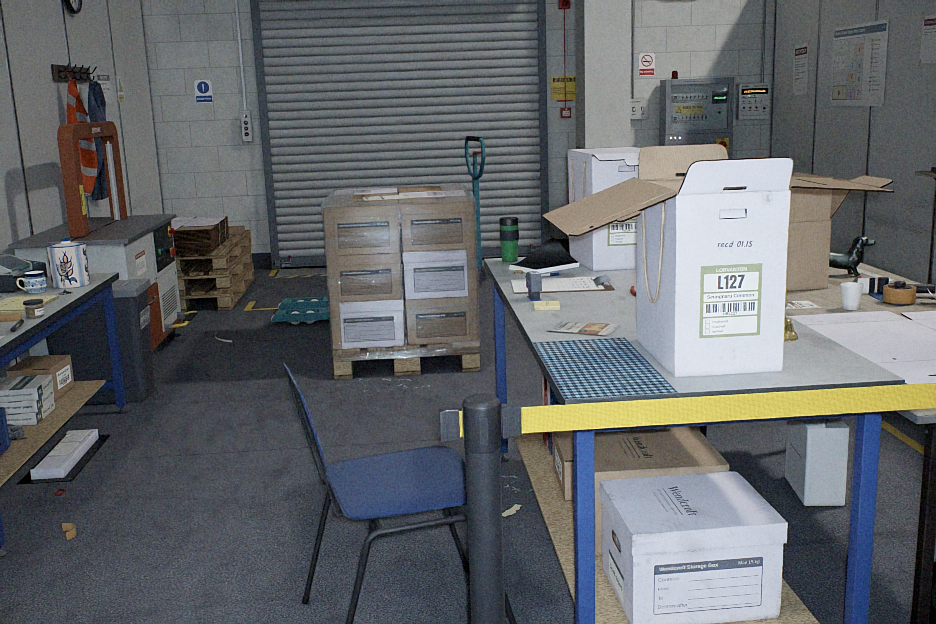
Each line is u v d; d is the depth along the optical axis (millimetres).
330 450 4044
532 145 8457
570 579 2546
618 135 8141
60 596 2908
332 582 2934
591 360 2258
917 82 6193
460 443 4071
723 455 3834
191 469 3888
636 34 8355
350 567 3024
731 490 2455
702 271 2056
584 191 3412
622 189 2246
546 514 2944
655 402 1655
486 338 5819
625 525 2288
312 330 6183
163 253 5798
